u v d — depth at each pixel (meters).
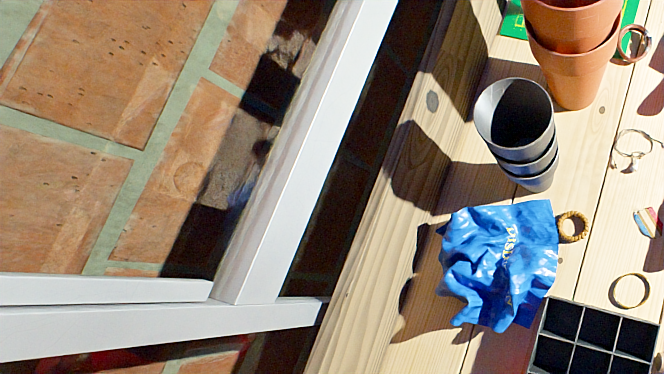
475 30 0.391
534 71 0.436
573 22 0.265
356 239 0.301
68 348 0.153
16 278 0.138
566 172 0.410
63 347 0.152
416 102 0.322
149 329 0.181
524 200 0.406
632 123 0.419
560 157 0.414
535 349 0.340
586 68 0.322
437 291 0.360
